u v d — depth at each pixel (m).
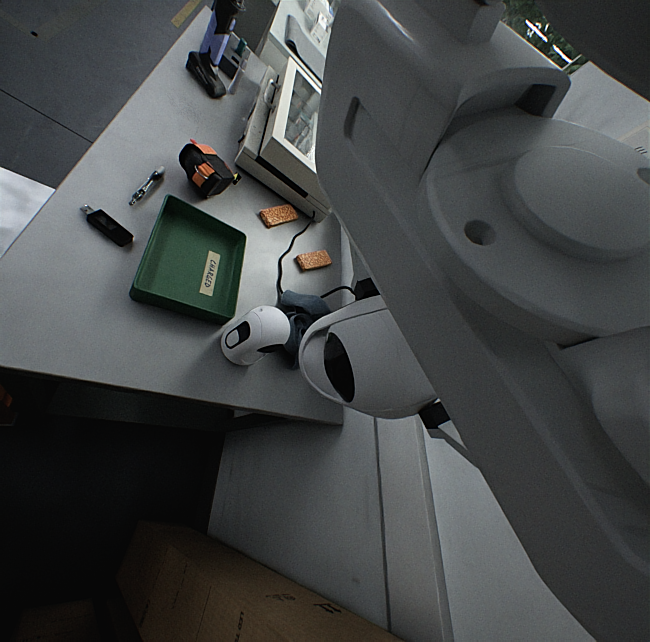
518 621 0.301
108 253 0.396
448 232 0.052
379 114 0.078
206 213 0.491
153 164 0.500
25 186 0.474
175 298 0.434
